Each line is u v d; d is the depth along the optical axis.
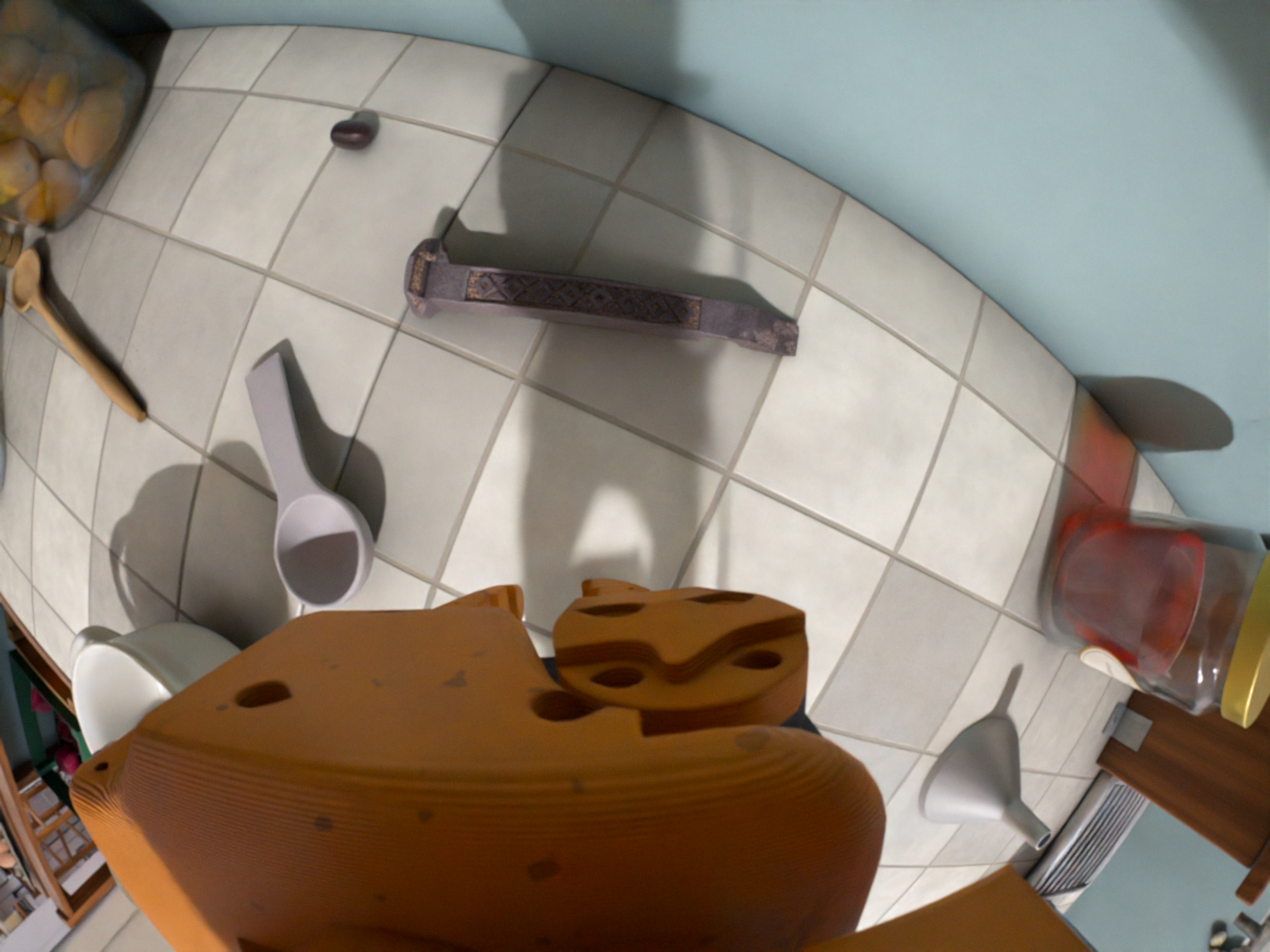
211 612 0.193
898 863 0.238
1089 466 0.220
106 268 0.167
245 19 0.153
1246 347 0.090
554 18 0.148
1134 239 0.106
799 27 0.115
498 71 0.179
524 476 0.198
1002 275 0.185
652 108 0.186
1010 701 0.230
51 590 0.180
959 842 0.242
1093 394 0.216
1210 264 0.082
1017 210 0.140
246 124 0.169
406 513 0.196
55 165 0.117
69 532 0.179
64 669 0.185
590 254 0.191
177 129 0.162
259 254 0.179
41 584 0.179
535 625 0.204
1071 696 0.237
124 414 0.178
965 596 0.219
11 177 0.086
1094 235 0.121
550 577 0.203
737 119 0.181
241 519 0.190
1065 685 0.235
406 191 0.182
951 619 0.219
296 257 0.181
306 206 0.179
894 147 0.151
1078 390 0.214
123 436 0.179
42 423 0.170
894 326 0.203
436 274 0.166
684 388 0.199
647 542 0.204
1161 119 0.058
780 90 0.151
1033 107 0.092
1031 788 0.244
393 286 0.187
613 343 0.196
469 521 0.198
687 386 0.199
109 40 0.102
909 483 0.210
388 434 0.192
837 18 0.103
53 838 0.752
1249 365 0.094
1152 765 0.194
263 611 0.195
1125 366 0.172
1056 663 0.232
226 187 0.172
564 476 0.199
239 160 0.171
